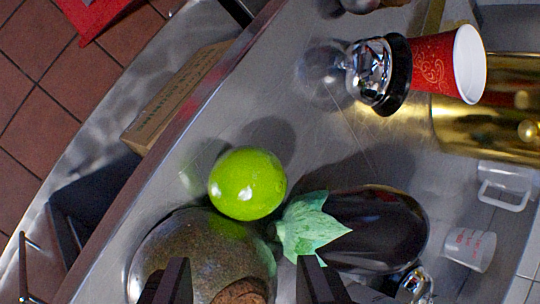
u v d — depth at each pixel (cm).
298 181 35.5
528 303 55.8
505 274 61.0
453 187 55.3
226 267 24.6
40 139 93.6
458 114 44.0
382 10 39.5
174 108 71.9
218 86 29.3
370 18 38.4
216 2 94.2
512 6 101.6
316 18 34.0
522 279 59.6
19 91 87.5
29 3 84.1
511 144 39.1
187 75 82.3
